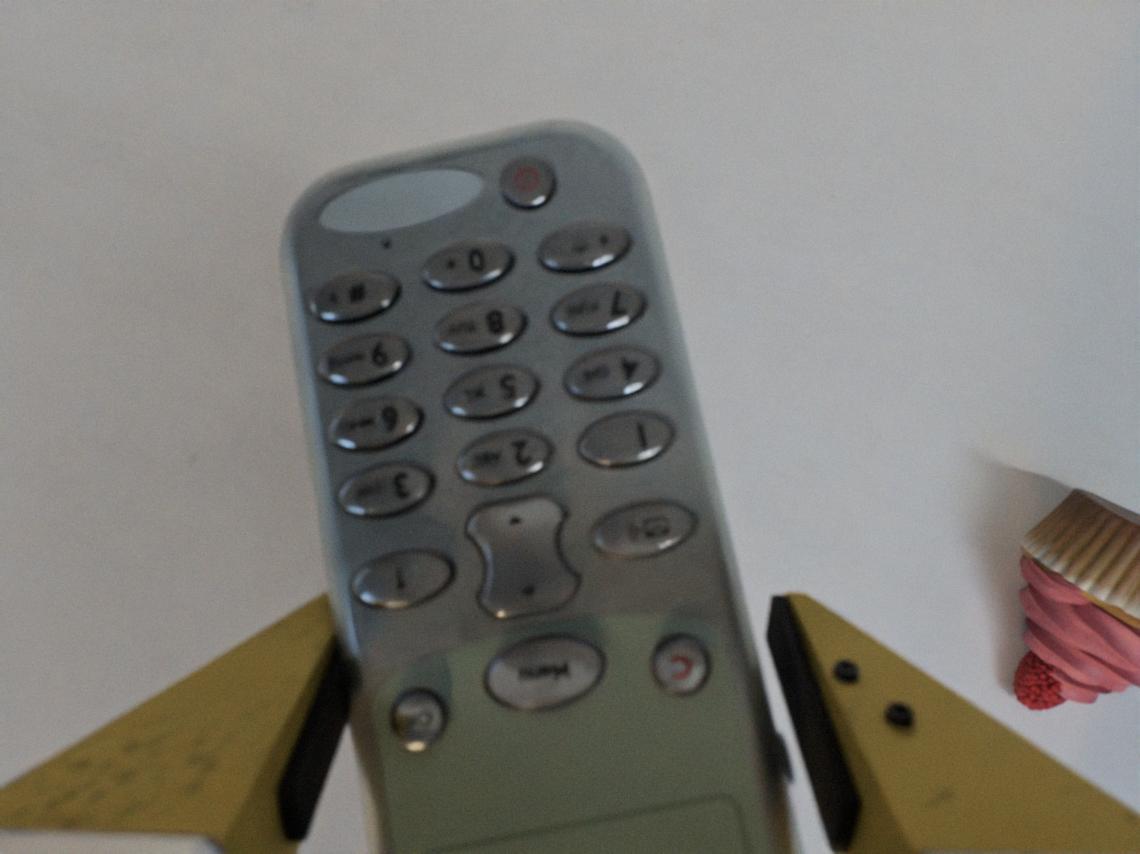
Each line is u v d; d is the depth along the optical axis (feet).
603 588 0.294
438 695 0.294
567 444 0.303
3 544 1.035
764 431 1.095
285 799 0.249
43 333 1.108
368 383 0.309
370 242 0.319
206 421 1.082
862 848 0.247
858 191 1.191
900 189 1.194
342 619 0.300
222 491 1.058
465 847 0.284
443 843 0.285
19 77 1.210
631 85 1.229
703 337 1.128
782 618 0.326
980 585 1.048
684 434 0.301
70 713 0.985
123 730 0.251
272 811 0.246
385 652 0.296
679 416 0.302
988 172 1.204
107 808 0.221
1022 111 1.233
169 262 1.139
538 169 0.316
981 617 1.038
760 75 1.239
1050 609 0.927
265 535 1.045
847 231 1.174
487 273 0.311
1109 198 1.197
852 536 1.061
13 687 0.991
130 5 1.247
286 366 1.104
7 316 1.114
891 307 1.145
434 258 0.314
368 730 0.292
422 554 0.297
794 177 1.195
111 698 0.991
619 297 0.306
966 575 1.051
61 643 1.006
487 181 0.320
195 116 1.200
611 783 0.284
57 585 1.023
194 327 1.115
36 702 0.988
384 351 0.309
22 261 1.135
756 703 0.287
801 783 0.983
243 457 1.070
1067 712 1.010
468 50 1.239
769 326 1.134
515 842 0.284
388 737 0.292
